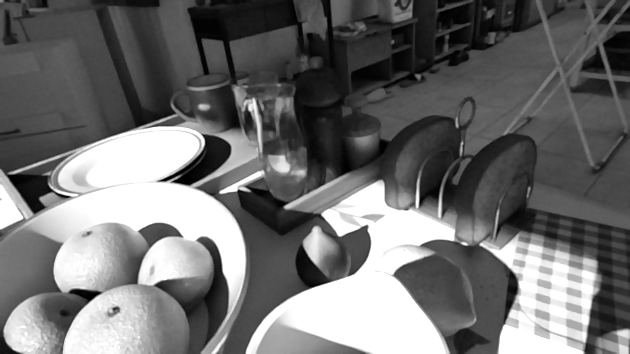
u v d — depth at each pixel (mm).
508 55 3755
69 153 616
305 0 2406
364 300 180
